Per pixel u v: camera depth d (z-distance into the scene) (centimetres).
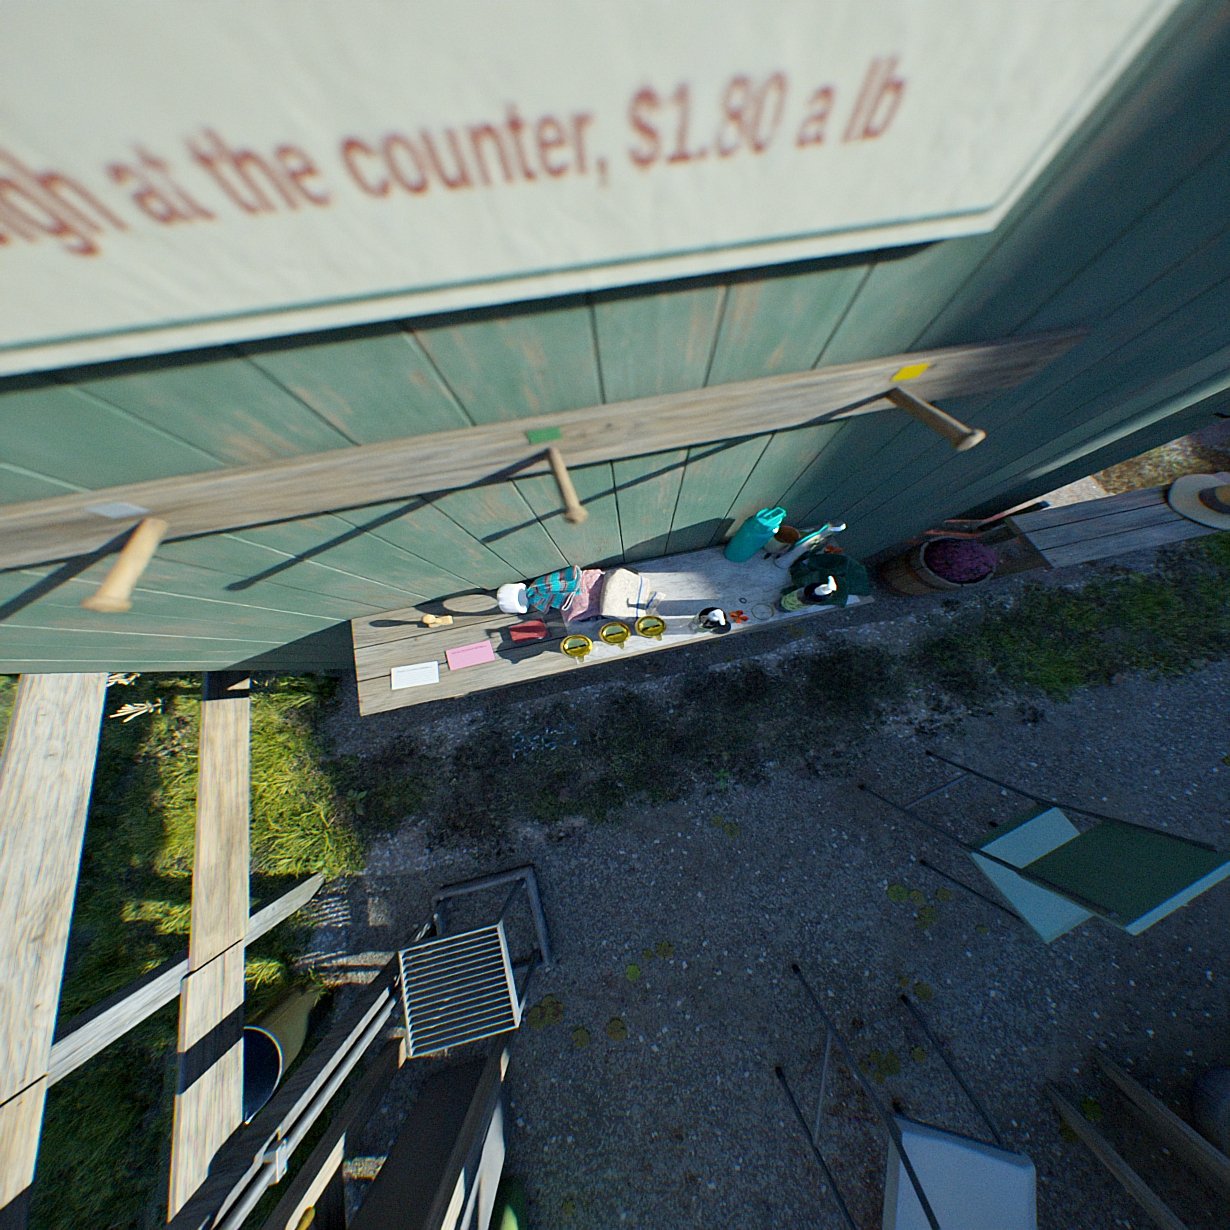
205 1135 88.4
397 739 155.8
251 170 16.2
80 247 17.3
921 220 24.7
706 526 79.2
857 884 137.1
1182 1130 100.1
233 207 17.1
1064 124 21.1
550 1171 111.6
